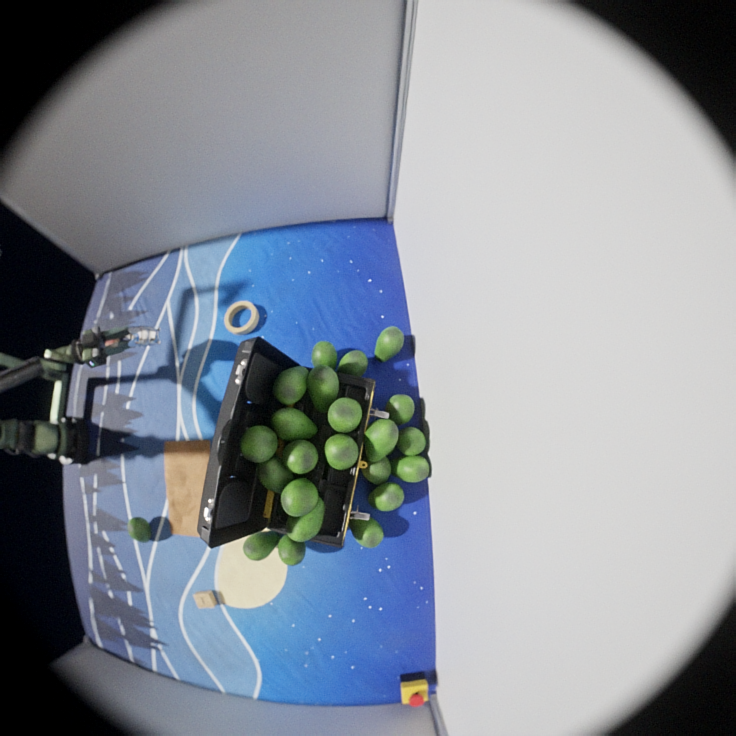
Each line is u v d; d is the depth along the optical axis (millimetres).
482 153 205
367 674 453
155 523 546
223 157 497
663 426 80
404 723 349
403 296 714
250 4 174
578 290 133
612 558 99
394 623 498
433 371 507
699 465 59
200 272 741
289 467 420
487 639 235
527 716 115
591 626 97
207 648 453
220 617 486
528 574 183
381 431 474
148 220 617
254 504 476
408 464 543
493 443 271
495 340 255
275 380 469
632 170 71
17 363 391
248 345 392
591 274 120
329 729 336
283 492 400
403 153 518
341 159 569
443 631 429
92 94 209
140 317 703
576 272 132
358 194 695
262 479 421
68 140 268
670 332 75
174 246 765
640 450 93
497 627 218
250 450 385
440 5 149
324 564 540
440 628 453
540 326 179
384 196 708
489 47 123
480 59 143
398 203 667
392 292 717
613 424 113
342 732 327
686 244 58
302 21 225
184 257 761
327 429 504
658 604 60
